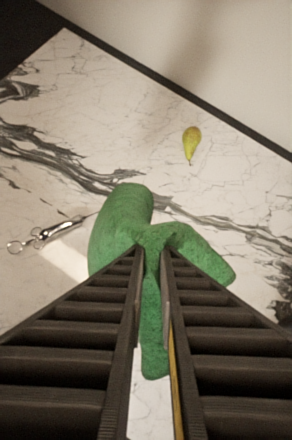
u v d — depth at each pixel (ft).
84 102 2.245
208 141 2.296
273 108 2.120
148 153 2.167
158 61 2.367
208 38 1.927
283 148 2.406
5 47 2.330
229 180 2.195
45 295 1.702
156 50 2.276
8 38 2.368
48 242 1.817
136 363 1.648
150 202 0.709
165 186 2.089
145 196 0.673
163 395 1.611
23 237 1.803
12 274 1.715
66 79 2.299
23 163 1.982
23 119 2.106
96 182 2.016
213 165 2.221
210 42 1.944
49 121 2.134
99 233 0.506
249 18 1.669
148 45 2.278
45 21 2.501
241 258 1.982
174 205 2.046
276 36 1.670
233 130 2.378
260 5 1.578
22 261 1.751
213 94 2.340
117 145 2.150
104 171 2.056
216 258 0.422
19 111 2.125
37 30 2.449
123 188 0.702
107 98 2.293
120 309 0.184
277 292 1.934
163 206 2.030
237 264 1.962
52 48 2.392
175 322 0.168
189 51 2.105
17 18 2.462
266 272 1.974
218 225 2.044
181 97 2.418
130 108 2.293
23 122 2.097
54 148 2.060
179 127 2.300
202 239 0.404
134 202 0.544
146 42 2.263
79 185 1.988
